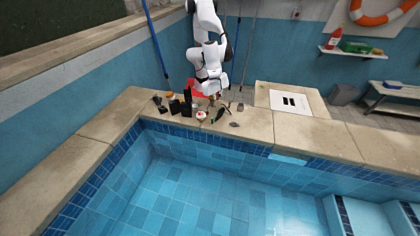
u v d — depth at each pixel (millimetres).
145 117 999
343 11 1732
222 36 850
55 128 782
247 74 2616
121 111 1007
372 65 2031
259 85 1247
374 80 2149
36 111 694
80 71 848
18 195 627
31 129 689
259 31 2116
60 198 621
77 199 712
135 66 1269
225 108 976
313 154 803
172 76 1979
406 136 867
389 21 1620
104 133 870
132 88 1205
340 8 1721
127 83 1217
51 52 760
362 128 910
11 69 627
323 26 1888
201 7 846
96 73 943
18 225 554
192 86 1457
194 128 934
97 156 762
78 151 782
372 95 2296
